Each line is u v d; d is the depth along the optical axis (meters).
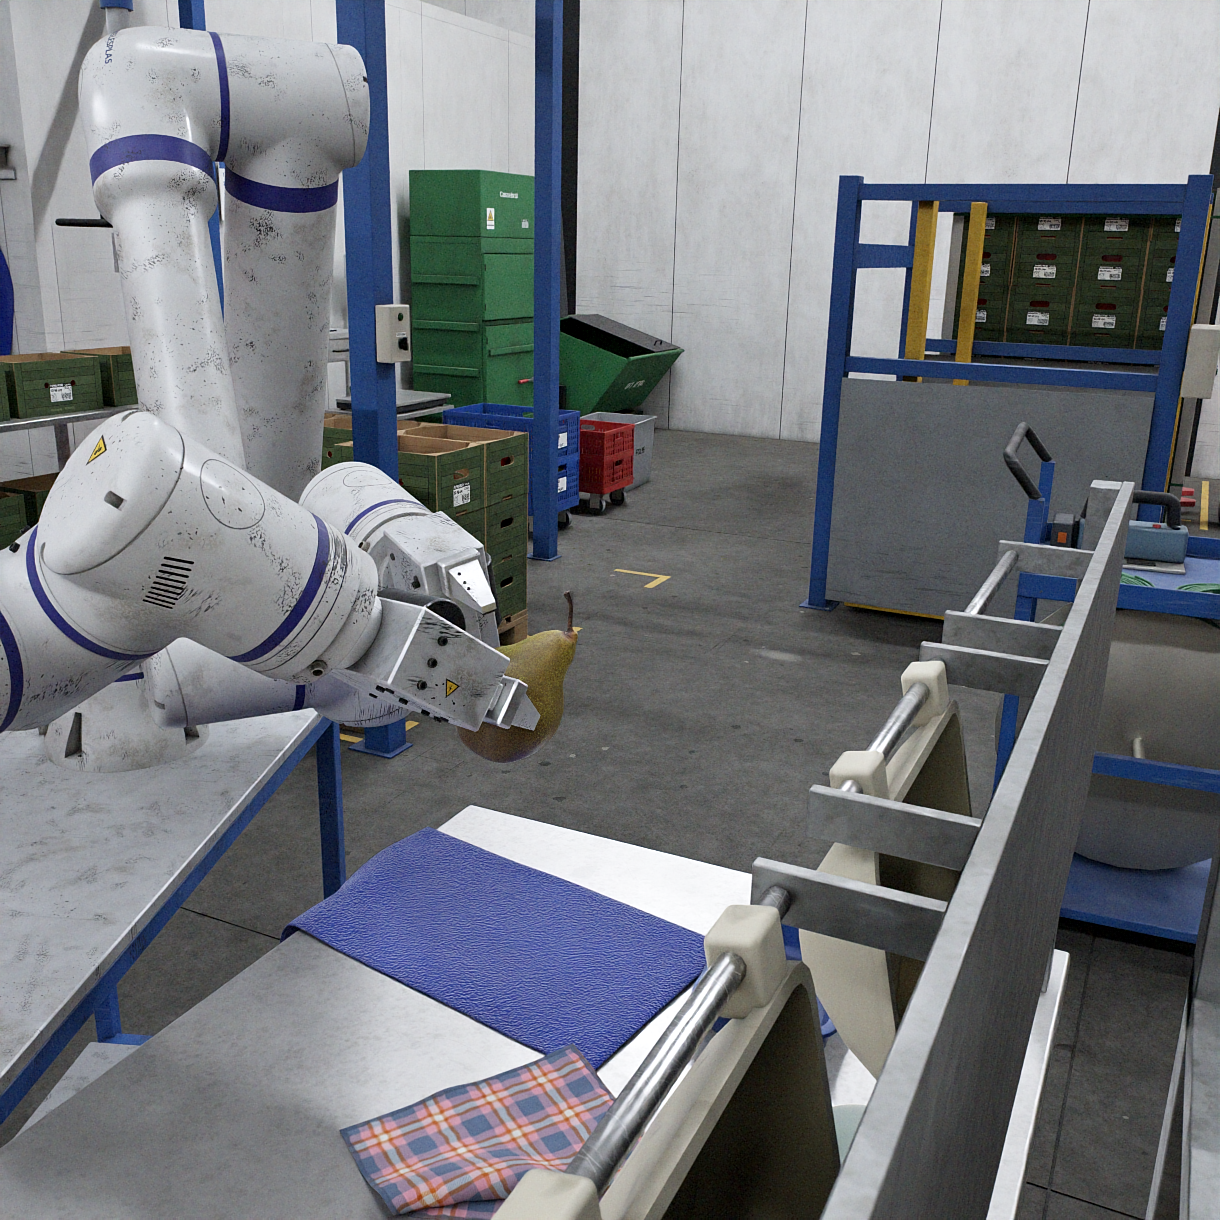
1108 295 5.714
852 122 8.906
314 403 1.414
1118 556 0.788
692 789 3.408
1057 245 5.755
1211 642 2.506
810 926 0.396
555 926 1.038
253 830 3.111
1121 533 0.777
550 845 1.184
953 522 4.810
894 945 0.385
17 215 5.694
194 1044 0.880
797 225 9.268
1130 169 8.206
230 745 1.566
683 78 9.363
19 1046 0.977
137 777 1.467
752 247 9.461
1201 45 7.855
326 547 0.704
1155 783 2.623
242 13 6.642
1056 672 0.470
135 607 0.655
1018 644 0.673
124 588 0.640
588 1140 0.283
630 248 9.899
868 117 8.849
